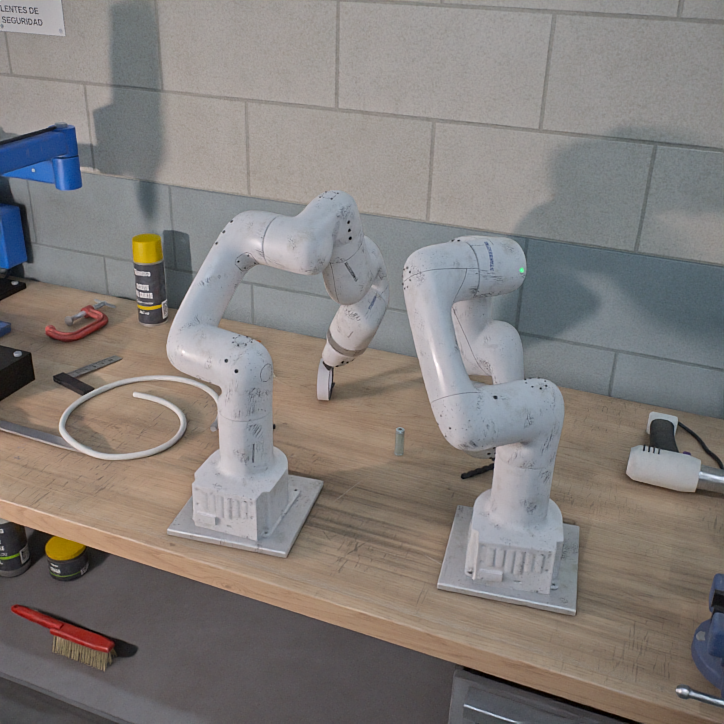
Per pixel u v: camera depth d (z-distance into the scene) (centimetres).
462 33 150.6
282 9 161.1
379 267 141.7
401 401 164.1
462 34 150.6
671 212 149.6
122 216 195.5
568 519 132.3
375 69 159.1
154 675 192.2
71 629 195.7
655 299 157.0
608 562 123.5
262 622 207.8
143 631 204.0
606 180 151.6
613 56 142.9
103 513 130.5
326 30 159.6
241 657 197.6
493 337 121.5
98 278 205.9
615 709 103.7
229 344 118.4
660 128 144.7
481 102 154.2
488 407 105.7
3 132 198.5
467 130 157.3
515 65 149.4
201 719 181.9
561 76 147.3
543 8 143.9
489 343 121.4
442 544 126.1
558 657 107.0
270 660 197.1
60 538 220.9
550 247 160.5
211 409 159.4
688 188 147.0
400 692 189.8
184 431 151.3
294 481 137.4
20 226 204.6
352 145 167.1
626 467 145.8
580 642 109.4
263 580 118.1
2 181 204.8
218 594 216.0
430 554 124.0
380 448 149.0
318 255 123.0
